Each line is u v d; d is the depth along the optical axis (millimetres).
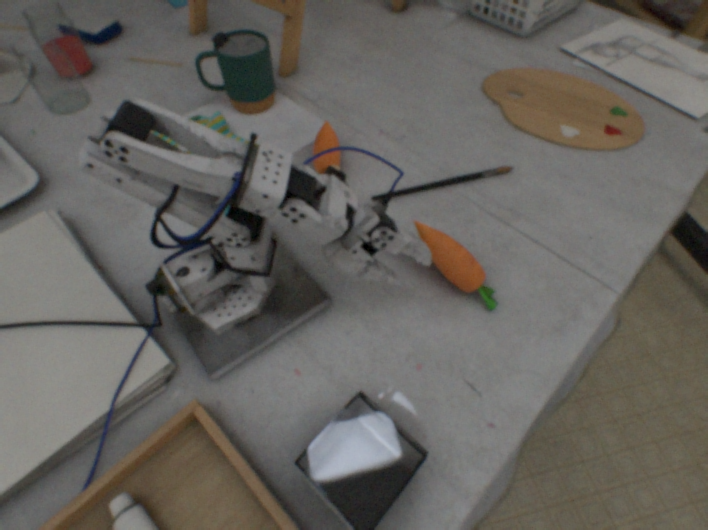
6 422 382
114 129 285
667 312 1311
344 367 443
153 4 947
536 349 458
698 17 1696
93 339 431
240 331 449
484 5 890
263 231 392
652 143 674
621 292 507
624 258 534
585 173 629
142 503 361
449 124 696
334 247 380
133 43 843
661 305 1326
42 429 378
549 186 611
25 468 359
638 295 1347
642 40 867
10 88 737
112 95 734
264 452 393
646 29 895
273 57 817
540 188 608
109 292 465
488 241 548
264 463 387
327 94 744
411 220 568
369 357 450
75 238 525
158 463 380
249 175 314
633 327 1278
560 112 711
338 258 380
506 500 999
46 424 381
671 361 1214
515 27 871
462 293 500
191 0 825
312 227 344
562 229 562
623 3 2028
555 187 610
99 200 583
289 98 735
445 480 380
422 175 621
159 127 320
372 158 643
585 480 1026
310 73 784
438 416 414
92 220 560
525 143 669
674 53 836
